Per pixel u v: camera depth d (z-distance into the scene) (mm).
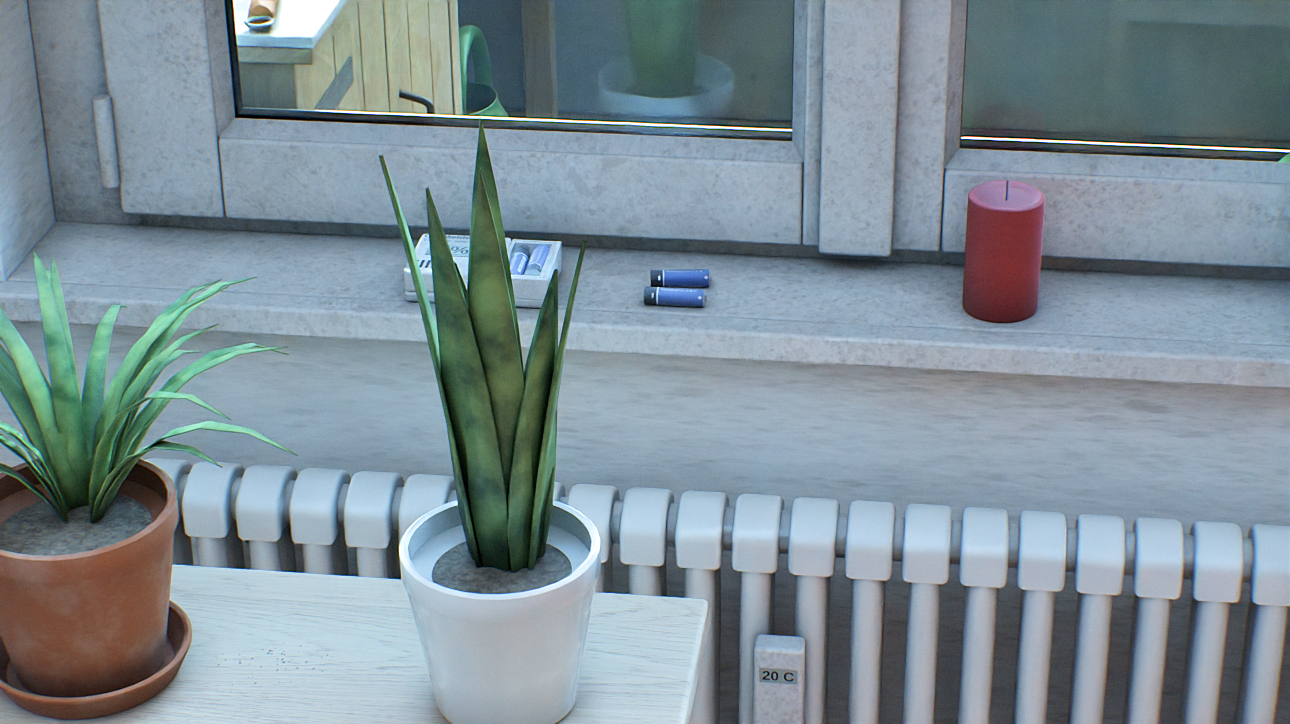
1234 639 2078
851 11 1964
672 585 2129
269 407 2102
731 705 2178
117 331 2087
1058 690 2125
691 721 2062
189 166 2122
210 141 2108
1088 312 2002
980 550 1949
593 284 2057
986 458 2031
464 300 1628
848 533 1967
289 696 1804
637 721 1773
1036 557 1944
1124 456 2013
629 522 1986
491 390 1671
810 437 2044
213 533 2037
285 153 2104
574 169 2075
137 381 1791
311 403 2094
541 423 1700
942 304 2017
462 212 2107
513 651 1705
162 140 2114
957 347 1958
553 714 1759
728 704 2178
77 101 2128
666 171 2064
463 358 1658
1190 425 1992
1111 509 2037
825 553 1967
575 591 1704
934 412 2018
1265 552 1928
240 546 2104
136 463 1824
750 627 2010
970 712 2019
